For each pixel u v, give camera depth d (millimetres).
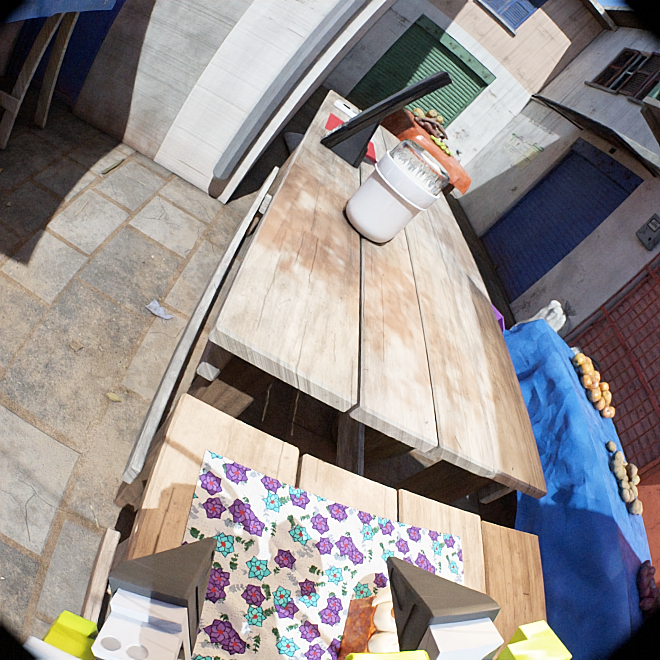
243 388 449
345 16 1232
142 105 1574
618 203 3413
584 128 4204
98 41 1353
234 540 241
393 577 141
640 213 2974
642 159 2818
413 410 413
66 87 1513
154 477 238
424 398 440
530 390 1646
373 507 336
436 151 3394
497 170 5918
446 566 335
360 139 796
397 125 4012
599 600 810
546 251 4255
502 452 483
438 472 611
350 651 210
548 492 1280
